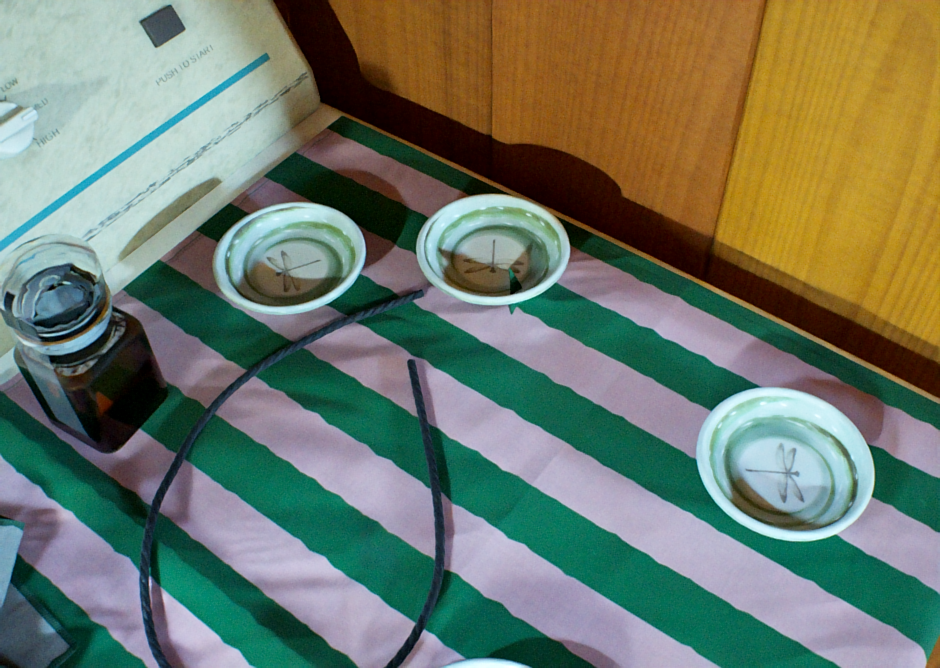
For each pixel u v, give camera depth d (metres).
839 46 0.532
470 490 0.527
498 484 0.530
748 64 0.579
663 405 0.562
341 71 0.821
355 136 0.720
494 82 0.720
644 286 0.623
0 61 0.568
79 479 0.520
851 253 0.622
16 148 0.561
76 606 0.484
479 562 0.500
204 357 0.587
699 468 0.509
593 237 0.652
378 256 0.639
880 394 0.567
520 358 0.585
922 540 0.503
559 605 0.484
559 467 0.536
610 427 0.553
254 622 0.474
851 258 0.625
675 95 0.627
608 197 0.728
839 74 0.544
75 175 0.606
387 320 0.604
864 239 0.609
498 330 0.599
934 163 0.542
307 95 0.729
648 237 0.730
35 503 0.520
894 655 0.462
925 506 0.517
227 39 0.674
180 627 0.478
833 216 0.612
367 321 0.604
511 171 0.775
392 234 0.652
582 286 0.623
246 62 0.686
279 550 0.506
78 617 0.480
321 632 0.475
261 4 0.691
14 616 0.479
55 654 0.466
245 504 0.523
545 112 0.709
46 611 0.481
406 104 0.798
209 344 0.594
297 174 0.693
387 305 0.605
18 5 0.573
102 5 0.610
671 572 0.495
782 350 0.589
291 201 0.675
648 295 0.618
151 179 0.642
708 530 0.510
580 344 0.592
